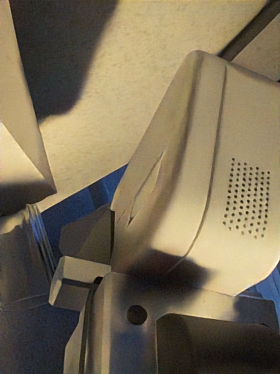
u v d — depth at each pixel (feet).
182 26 0.840
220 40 0.924
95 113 1.048
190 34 0.873
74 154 1.213
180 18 0.814
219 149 0.417
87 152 1.228
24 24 0.695
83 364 0.394
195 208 0.380
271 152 0.436
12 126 0.363
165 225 0.378
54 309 2.248
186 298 0.434
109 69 0.900
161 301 0.421
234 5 0.822
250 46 0.981
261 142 0.438
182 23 0.831
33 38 0.735
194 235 0.381
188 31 0.861
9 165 0.378
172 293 0.432
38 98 0.911
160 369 0.360
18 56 0.480
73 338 0.504
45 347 2.053
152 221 0.383
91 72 0.889
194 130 0.419
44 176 0.412
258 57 1.039
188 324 0.345
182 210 0.377
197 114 0.431
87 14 0.725
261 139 0.441
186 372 0.312
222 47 0.952
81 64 0.853
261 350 0.337
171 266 0.423
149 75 0.970
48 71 0.838
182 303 0.428
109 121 1.107
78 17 0.725
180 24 0.832
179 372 0.323
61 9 0.693
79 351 0.454
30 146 0.400
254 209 0.394
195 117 0.428
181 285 0.446
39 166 0.407
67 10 0.700
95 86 0.942
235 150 0.422
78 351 0.459
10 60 0.435
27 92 0.465
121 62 0.891
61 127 1.055
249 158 0.423
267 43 0.990
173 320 0.363
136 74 0.950
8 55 0.434
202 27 0.862
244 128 0.441
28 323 2.040
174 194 0.379
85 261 0.503
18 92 0.425
